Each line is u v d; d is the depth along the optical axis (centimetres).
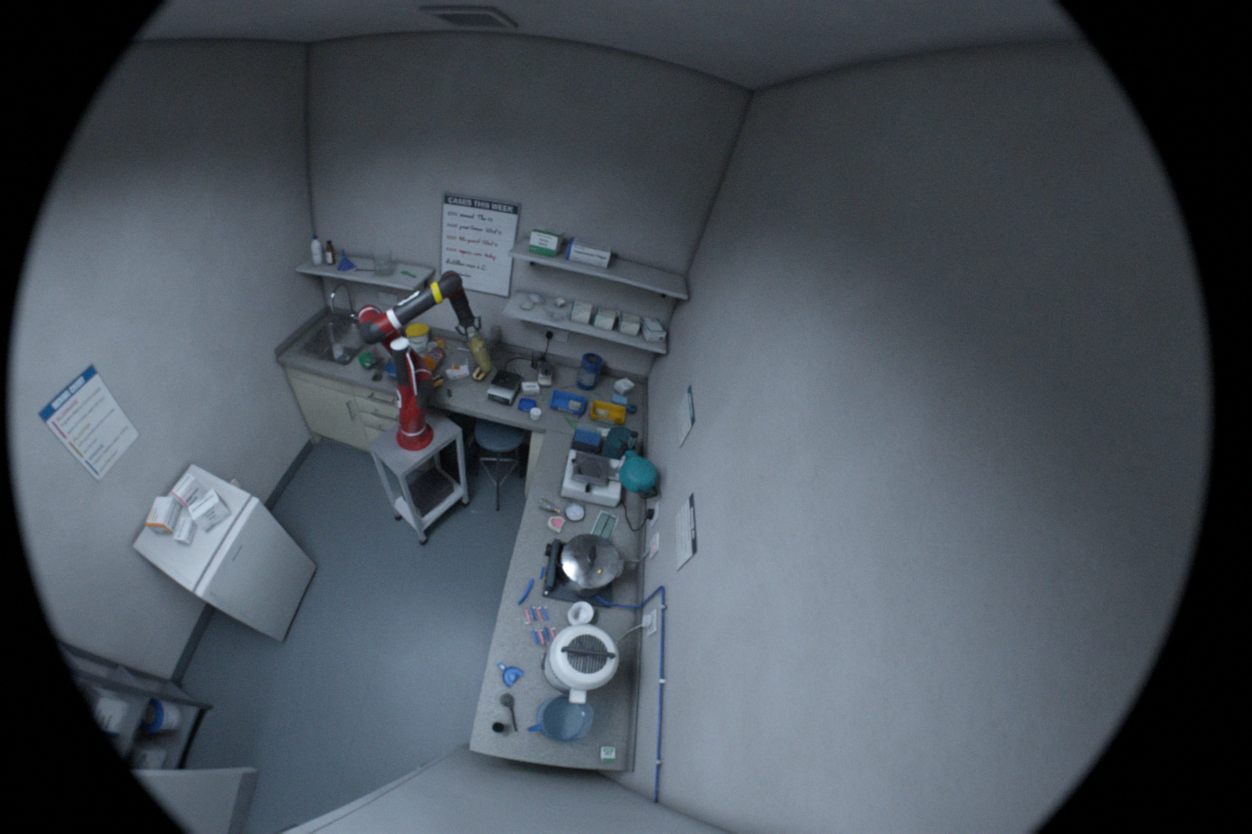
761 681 53.6
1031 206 22.0
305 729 111.0
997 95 22.9
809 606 50.1
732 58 90.8
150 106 47.7
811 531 56.2
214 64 63.9
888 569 37.6
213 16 38.6
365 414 212.3
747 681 57.4
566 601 134.6
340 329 220.8
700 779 55.3
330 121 137.7
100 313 58.7
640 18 75.3
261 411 174.8
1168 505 7.9
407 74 126.2
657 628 112.5
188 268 98.8
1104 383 15.1
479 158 159.5
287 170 139.2
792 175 86.7
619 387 234.5
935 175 37.0
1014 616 19.0
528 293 210.7
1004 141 23.9
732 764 49.2
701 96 133.7
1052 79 14.4
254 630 135.1
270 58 88.9
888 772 22.9
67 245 37.6
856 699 33.2
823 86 69.7
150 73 40.1
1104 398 15.0
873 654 34.2
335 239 188.0
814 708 39.2
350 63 117.2
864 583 40.8
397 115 140.7
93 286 52.9
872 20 33.7
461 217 180.4
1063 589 15.2
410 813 31.8
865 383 51.4
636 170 161.6
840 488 52.1
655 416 198.4
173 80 50.8
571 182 167.7
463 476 221.5
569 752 91.7
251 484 170.7
